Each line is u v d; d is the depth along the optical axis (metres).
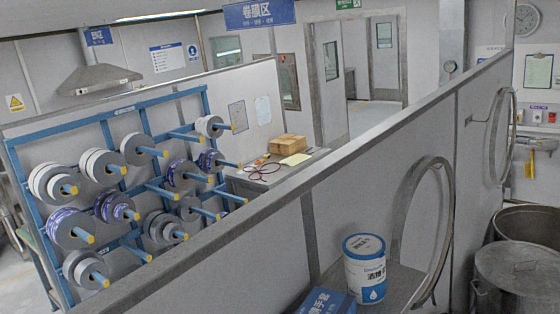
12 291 3.765
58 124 2.636
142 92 3.070
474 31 3.835
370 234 1.093
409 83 4.470
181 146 3.418
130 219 2.720
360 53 8.867
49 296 3.341
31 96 4.852
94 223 2.640
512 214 2.992
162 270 0.739
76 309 0.661
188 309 0.792
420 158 1.635
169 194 2.848
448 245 1.907
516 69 3.694
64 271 2.661
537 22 3.430
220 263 0.843
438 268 1.896
